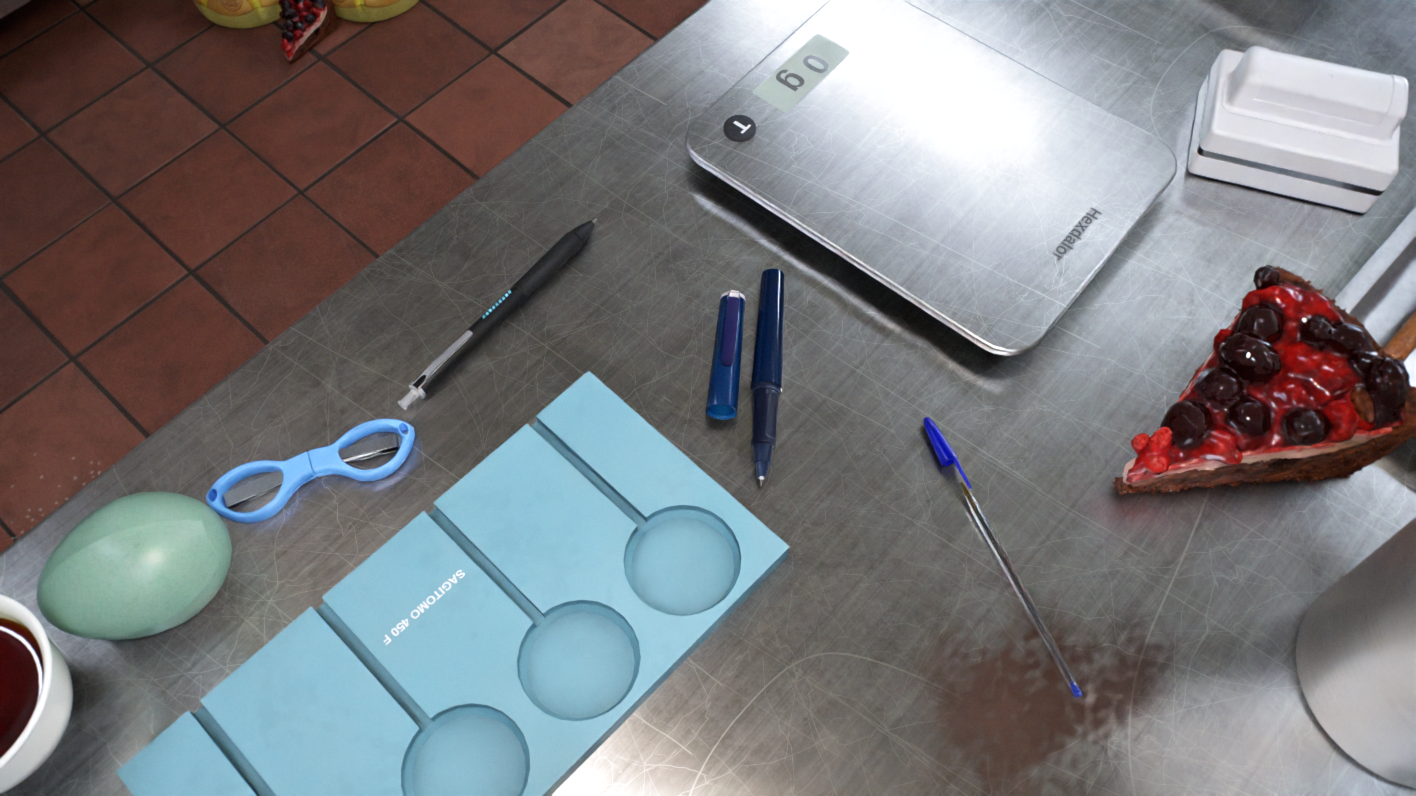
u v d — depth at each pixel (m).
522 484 0.511
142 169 1.789
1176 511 0.515
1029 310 0.547
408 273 0.583
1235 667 0.479
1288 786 0.455
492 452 0.532
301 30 1.878
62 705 0.441
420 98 1.859
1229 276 0.578
